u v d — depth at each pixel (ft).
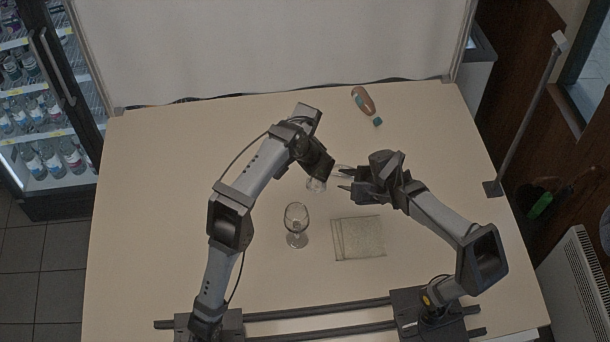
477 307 4.081
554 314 6.155
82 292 7.365
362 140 5.332
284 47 5.293
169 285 4.349
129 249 4.577
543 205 5.723
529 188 6.651
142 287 4.335
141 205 4.883
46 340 6.833
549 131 6.516
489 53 6.298
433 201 3.271
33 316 7.072
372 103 5.456
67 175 7.827
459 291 3.181
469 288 2.932
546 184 6.768
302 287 4.324
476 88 6.748
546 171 6.732
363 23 5.119
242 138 5.387
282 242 4.603
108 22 4.717
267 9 4.857
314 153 3.959
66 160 7.463
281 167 3.874
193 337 3.774
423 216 3.245
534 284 4.234
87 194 7.574
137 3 4.571
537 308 4.085
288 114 5.587
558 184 5.152
